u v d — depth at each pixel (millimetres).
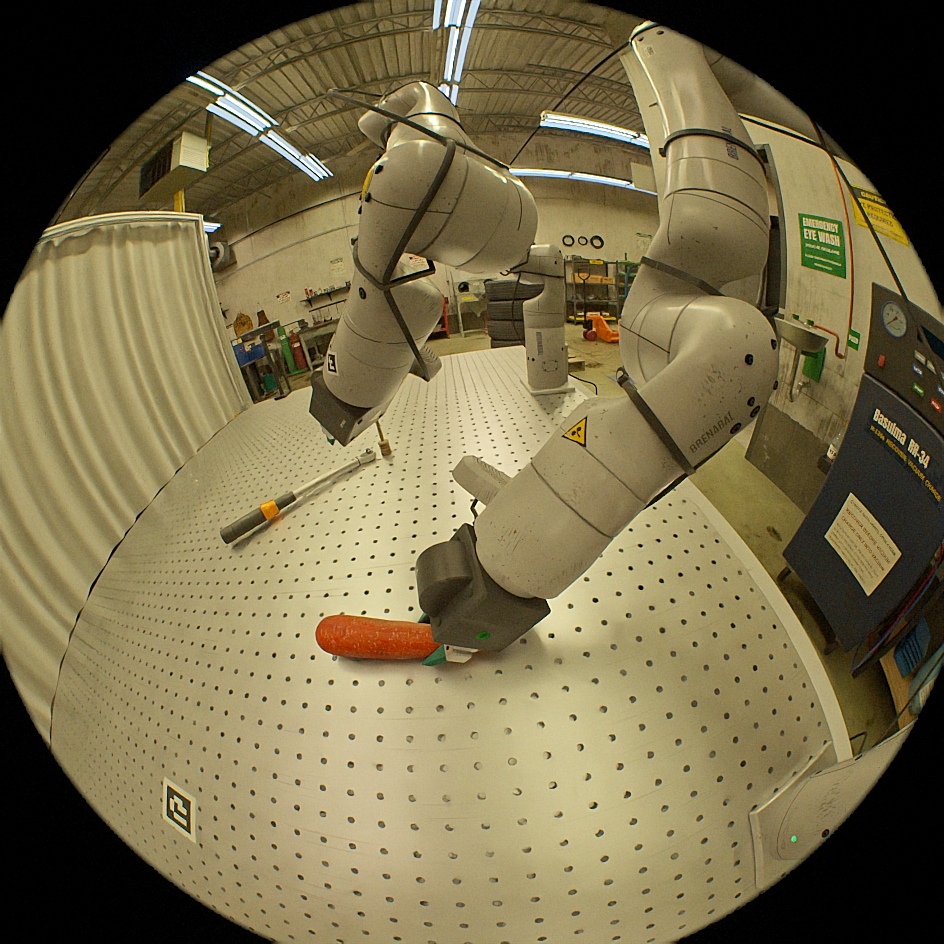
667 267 115
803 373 877
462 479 214
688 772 115
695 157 62
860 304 345
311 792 132
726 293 1566
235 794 109
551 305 546
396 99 131
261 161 2203
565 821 112
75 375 246
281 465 566
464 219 111
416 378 903
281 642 250
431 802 135
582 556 152
